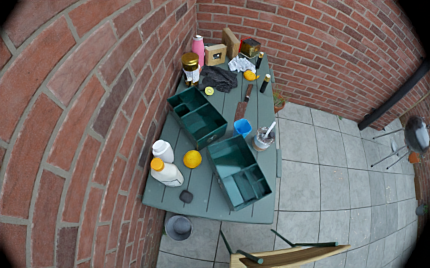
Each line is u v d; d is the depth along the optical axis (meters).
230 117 0.738
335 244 0.347
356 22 0.566
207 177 0.609
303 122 1.467
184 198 0.542
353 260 0.773
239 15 0.870
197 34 0.712
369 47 0.667
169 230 0.936
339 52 0.859
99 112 0.310
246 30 0.973
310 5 0.639
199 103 0.760
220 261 0.913
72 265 0.187
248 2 0.762
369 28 0.538
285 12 0.755
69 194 0.228
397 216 0.866
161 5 0.441
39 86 0.138
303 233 0.985
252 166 0.545
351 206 1.047
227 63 0.926
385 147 1.353
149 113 0.596
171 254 0.929
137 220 0.580
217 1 0.797
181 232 1.004
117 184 0.423
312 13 0.685
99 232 0.320
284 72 1.248
